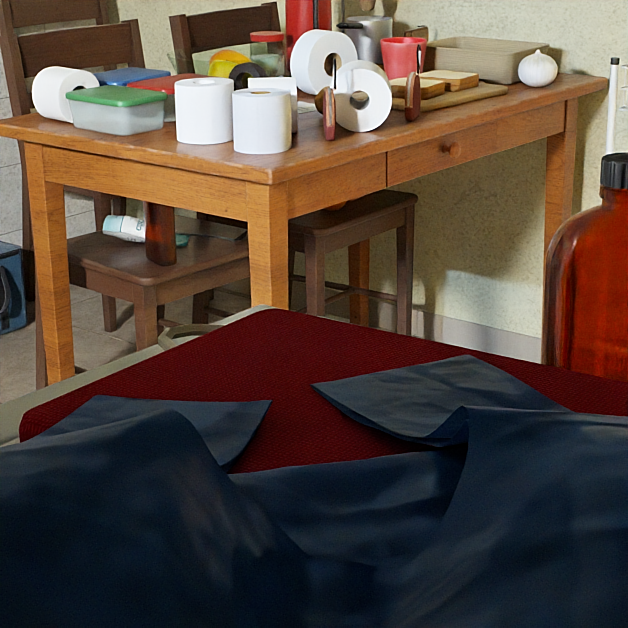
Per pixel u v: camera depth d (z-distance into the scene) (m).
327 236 3.109
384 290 3.730
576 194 3.269
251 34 3.138
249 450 0.378
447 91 2.863
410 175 2.647
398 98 2.788
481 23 3.312
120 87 2.622
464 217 3.496
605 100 3.155
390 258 3.687
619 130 3.152
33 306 3.974
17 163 3.981
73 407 0.409
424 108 2.709
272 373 0.434
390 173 2.592
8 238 4.009
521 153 3.337
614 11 3.082
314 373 0.433
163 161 2.386
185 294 2.824
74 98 2.551
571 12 3.151
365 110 2.510
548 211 3.193
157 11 4.002
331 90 2.433
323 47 2.846
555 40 3.196
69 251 2.898
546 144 3.285
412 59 3.008
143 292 2.724
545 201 3.191
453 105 2.780
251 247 2.374
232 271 2.916
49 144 2.574
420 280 3.641
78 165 2.615
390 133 2.507
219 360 0.446
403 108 2.723
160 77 2.737
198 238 2.985
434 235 3.572
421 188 3.559
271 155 2.334
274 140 2.345
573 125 3.127
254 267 2.383
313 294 3.116
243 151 2.357
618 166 0.816
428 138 2.580
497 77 3.012
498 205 3.420
